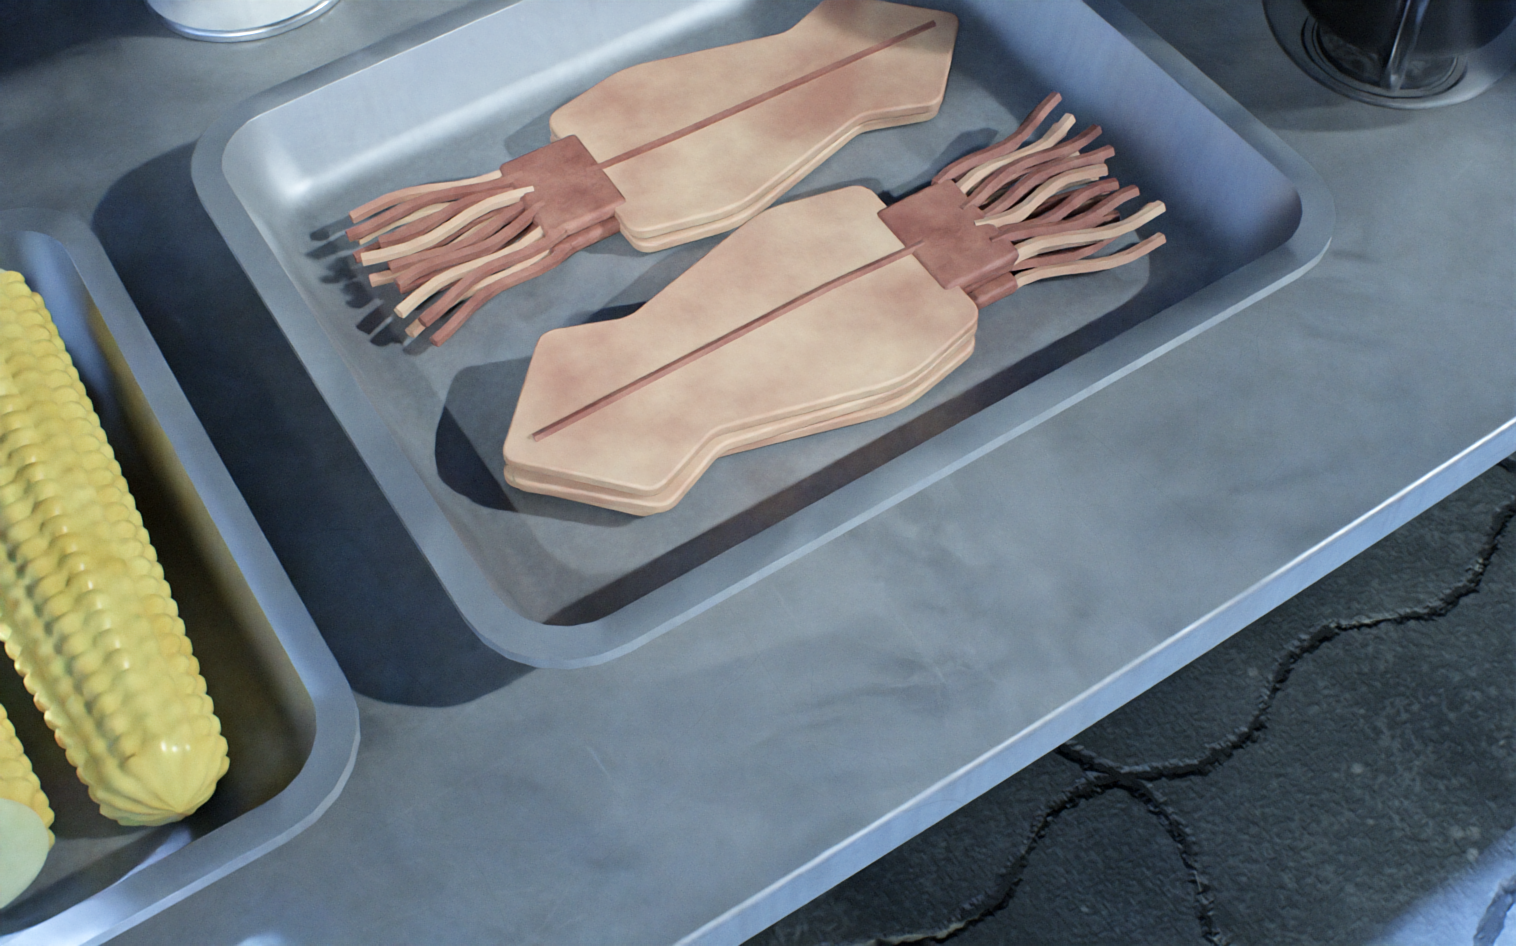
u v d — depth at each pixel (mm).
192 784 405
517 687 444
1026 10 563
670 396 470
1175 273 514
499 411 492
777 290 491
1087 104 551
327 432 492
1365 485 471
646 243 519
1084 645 446
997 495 473
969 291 499
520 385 497
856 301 489
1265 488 472
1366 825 628
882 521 469
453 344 507
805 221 505
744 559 428
